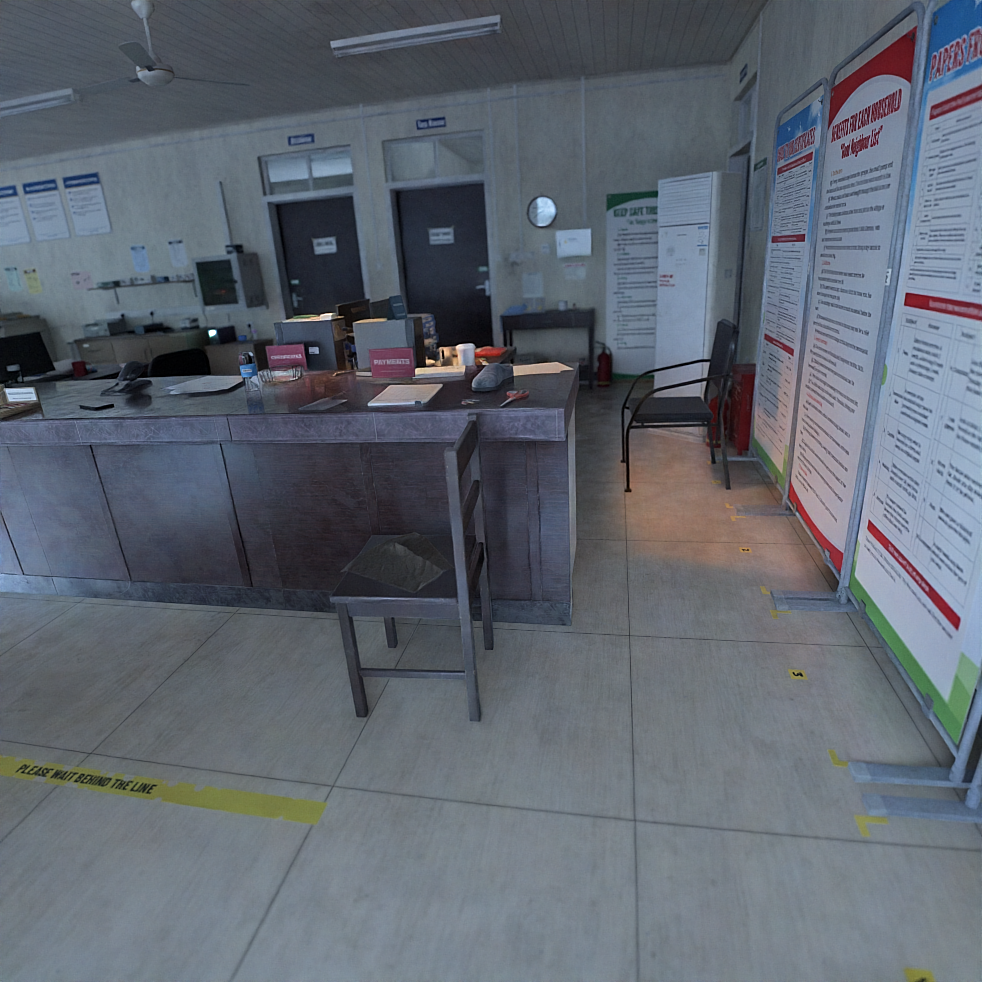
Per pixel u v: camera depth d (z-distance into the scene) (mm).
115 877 1425
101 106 5336
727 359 3240
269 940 1270
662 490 3522
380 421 2030
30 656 2328
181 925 1308
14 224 7208
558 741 1763
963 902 1235
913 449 1753
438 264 6610
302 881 1397
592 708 1882
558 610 2292
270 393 2450
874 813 1447
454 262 6570
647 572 2648
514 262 6304
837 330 2382
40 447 2495
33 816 1604
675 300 4165
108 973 1216
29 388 2527
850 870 1327
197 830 1543
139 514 2519
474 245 6467
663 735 1756
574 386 2370
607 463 4026
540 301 6103
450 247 6521
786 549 2757
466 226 6413
